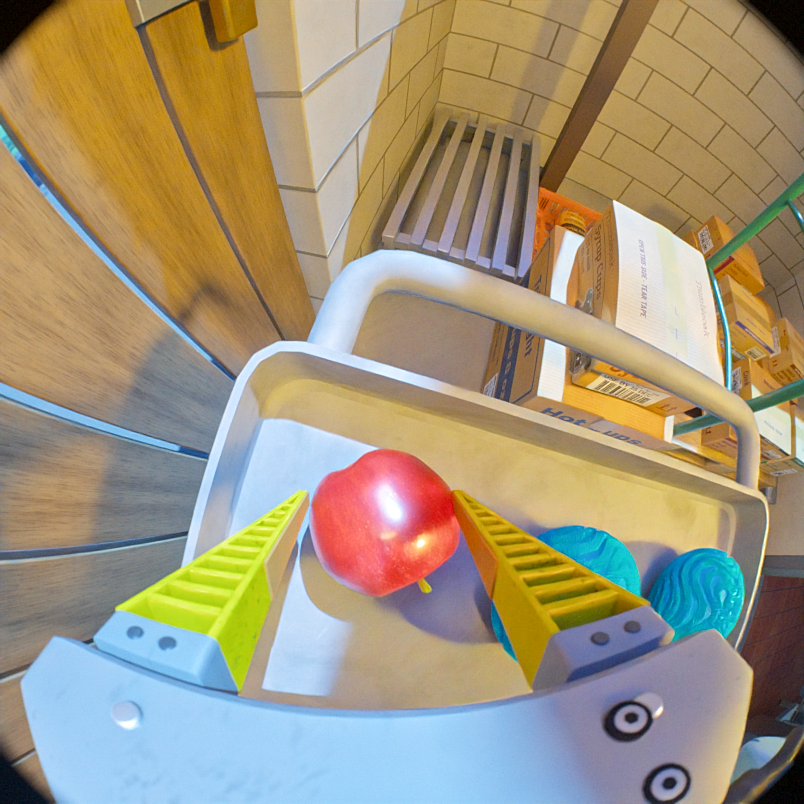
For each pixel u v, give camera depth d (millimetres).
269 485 216
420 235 976
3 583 124
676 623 157
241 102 284
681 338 454
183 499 488
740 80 377
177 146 237
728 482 192
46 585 184
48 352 183
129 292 269
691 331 454
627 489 231
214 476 172
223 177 338
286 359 203
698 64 457
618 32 424
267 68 278
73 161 130
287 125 381
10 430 150
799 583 962
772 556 913
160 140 210
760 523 194
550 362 596
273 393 226
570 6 517
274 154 442
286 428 225
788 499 935
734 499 220
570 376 592
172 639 51
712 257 502
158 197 251
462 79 1042
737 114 535
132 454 340
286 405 229
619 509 227
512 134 1264
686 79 562
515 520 222
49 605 183
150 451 378
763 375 772
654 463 195
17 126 59
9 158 69
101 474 284
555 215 1256
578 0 474
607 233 525
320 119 406
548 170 1102
